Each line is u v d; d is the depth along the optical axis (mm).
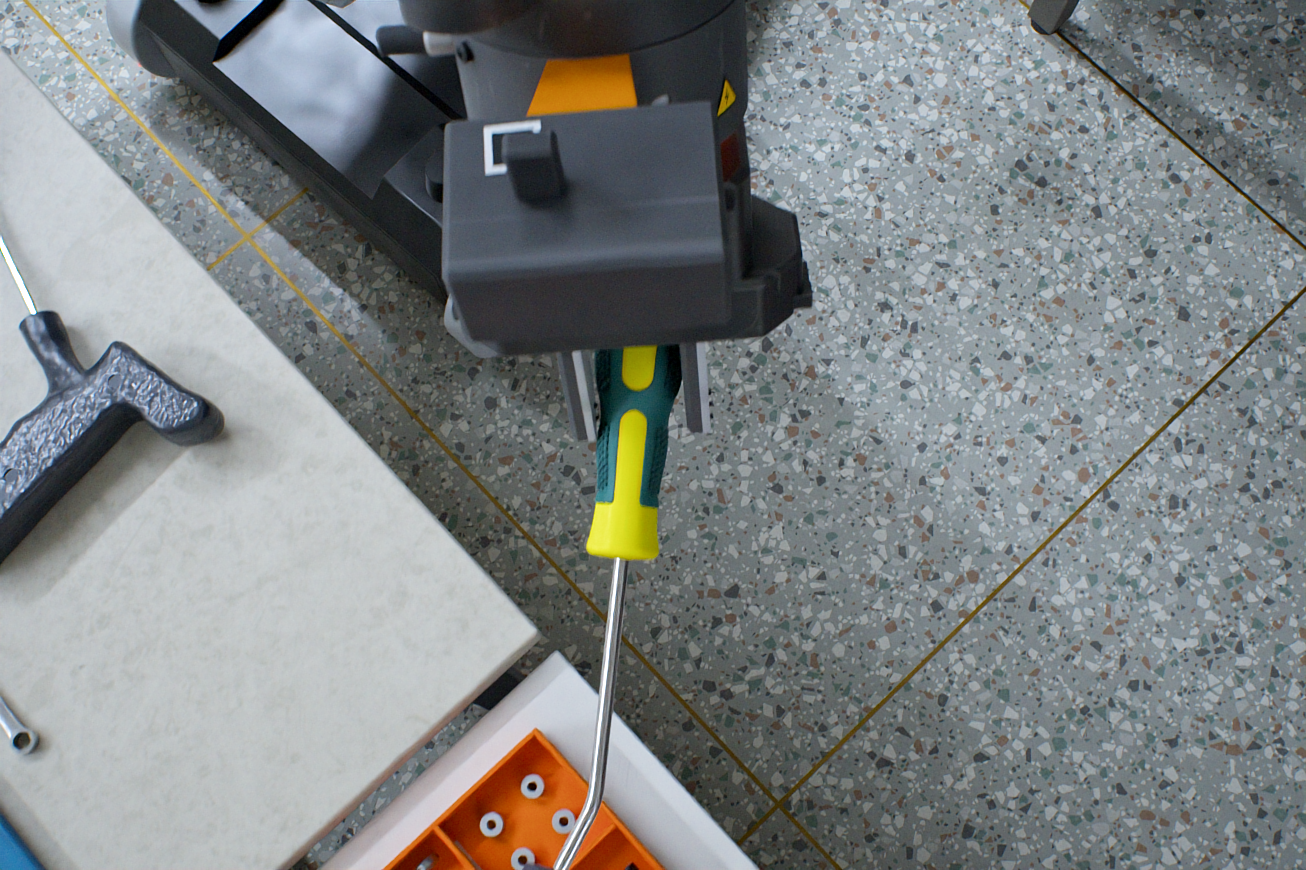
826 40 1658
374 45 1462
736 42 390
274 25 1454
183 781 685
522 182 307
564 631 1481
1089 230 1593
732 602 1487
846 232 1595
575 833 510
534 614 1486
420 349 1563
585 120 323
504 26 365
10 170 771
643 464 509
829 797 1435
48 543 717
